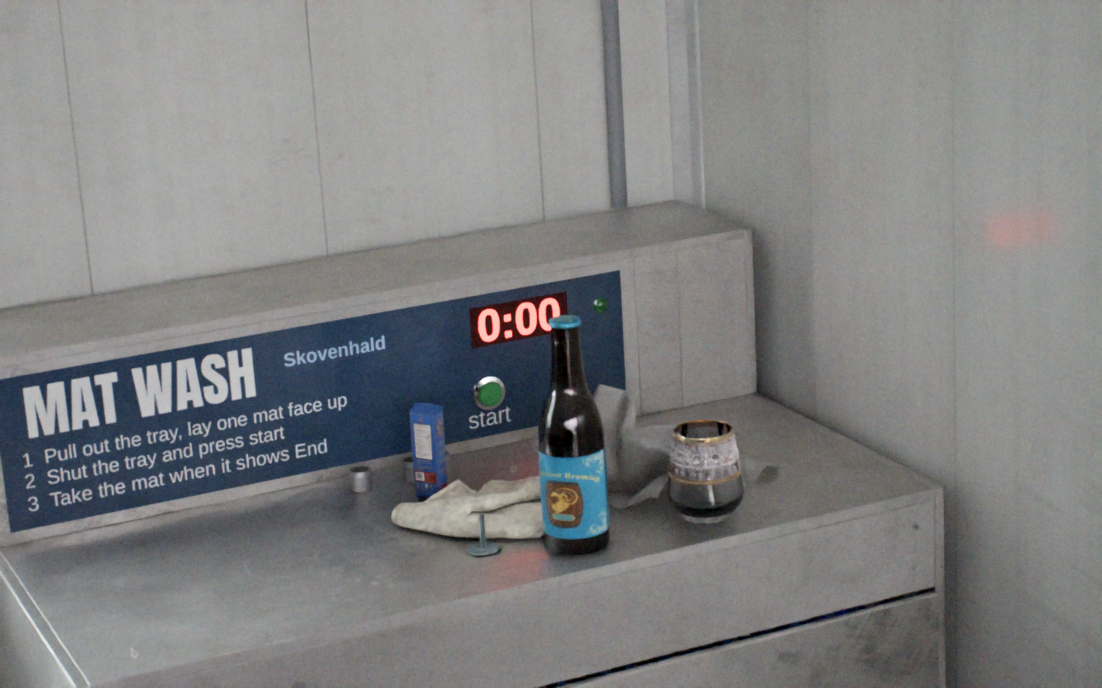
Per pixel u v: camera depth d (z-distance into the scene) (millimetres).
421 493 2605
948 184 2526
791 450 2707
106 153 2725
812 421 2805
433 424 2570
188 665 2213
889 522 2541
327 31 2808
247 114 2789
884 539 2543
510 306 2746
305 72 2809
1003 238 2447
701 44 2995
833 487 2578
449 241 2887
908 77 2562
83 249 2742
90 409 2549
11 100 2661
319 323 2644
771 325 2951
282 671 2259
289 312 2625
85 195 2727
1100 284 2307
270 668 2252
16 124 2671
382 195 2891
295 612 2317
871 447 2773
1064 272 2359
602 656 2418
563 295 2773
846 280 2760
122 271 2768
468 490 2615
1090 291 2324
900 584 2568
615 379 2833
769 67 2843
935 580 2588
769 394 2988
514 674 2376
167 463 2604
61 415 2536
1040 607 2502
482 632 2347
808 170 2799
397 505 2602
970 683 2659
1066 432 2403
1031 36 2341
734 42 2913
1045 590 2487
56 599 2387
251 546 2503
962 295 2538
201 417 2609
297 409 2658
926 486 2564
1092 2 2243
